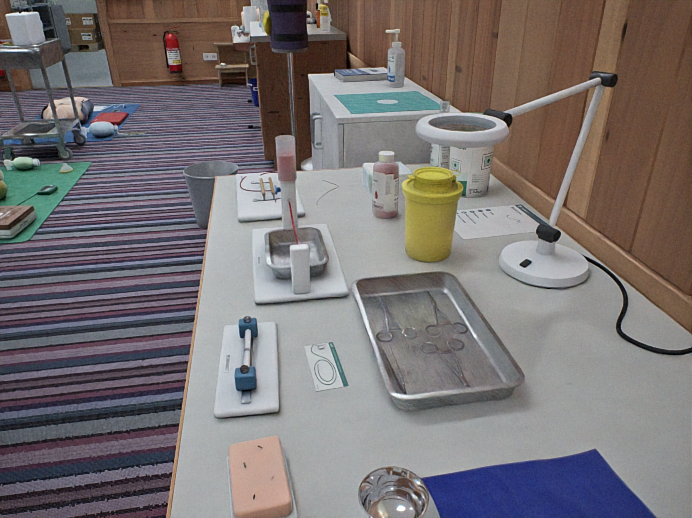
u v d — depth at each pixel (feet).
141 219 10.089
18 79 21.635
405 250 3.464
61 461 5.047
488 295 3.007
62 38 31.219
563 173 3.766
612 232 3.289
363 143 5.280
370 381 2.375
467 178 4.247
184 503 1.830
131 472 4.930
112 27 21.364
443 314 2.798
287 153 3.444
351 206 4.182
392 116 5.206
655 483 1.890
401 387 2.292
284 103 11.694
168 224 9.877
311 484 1.895
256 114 17.734
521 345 2.599
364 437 2.087
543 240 3.174
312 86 7.057
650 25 2.832
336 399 2.275
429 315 2.827
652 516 1.769
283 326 2.753
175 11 21.484
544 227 3.168
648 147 2.923
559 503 1.815
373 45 9.234
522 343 2.613
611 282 3.125
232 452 1.916
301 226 3.749
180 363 6.318
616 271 3.241
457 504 1.814
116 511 4.571
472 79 5.190
